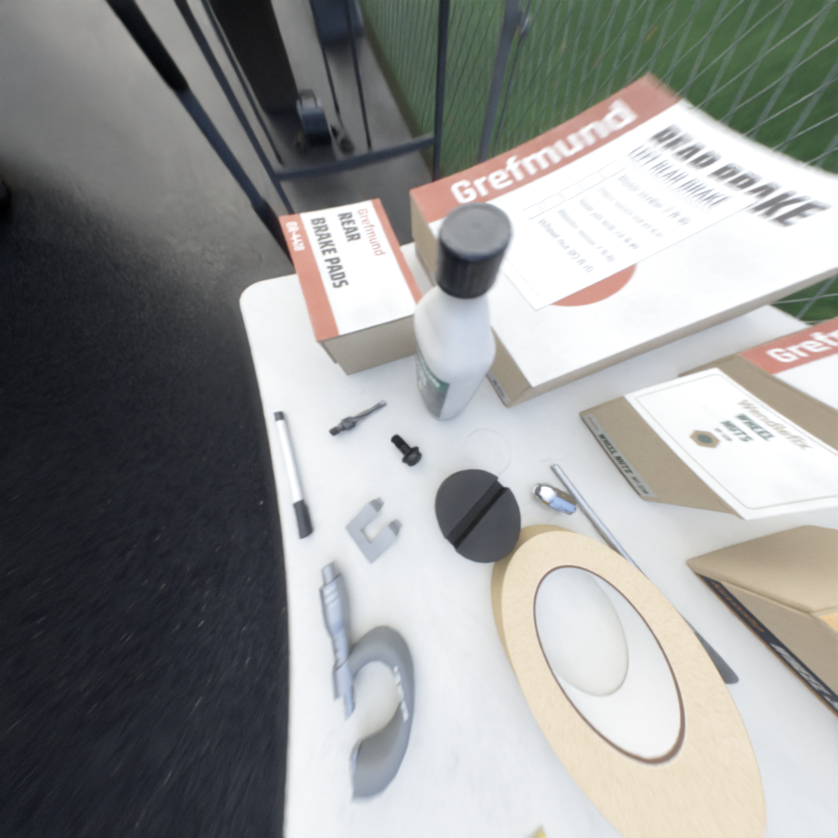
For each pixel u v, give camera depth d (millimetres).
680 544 201
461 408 209
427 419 238
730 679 174
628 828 143
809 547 190
